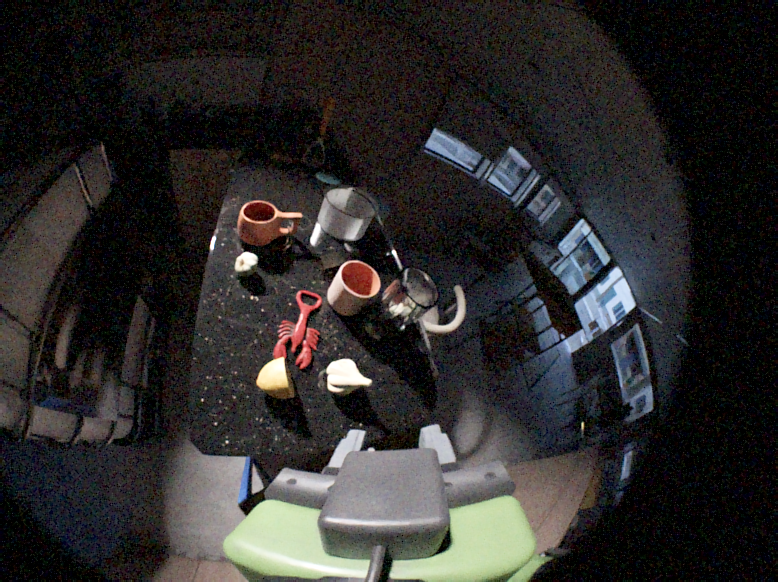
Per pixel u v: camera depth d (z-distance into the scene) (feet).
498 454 3.392
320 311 1.377
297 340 1.184
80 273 1.251
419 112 4.293
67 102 1.818
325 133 3.673
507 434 3.820
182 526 1.492
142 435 2.211
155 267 3.483
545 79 1.068
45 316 0.768
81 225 1.292
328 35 2.728
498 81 2.585
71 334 1.060
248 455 0.776
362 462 0.167
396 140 5.004
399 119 4.493
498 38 1.030
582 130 1.240
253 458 2.606
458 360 5.196
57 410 0.618
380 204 4.081
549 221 7.978
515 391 4.857
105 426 1.292
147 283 3.006
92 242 1.418
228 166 3.495
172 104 3.366
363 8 2.099
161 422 2.636
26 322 0.570
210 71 3.005
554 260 8.965
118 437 1.565
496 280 8.395
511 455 3.328
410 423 1.039
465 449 3.533
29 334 0.561
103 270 1.649
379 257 1.834
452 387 4.632
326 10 2.202
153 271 3.351
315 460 1.191
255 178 2.110
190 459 2.514
